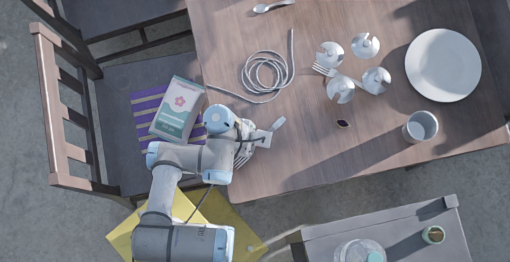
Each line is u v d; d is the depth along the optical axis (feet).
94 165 5.597
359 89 5.212
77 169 7.551
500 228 7.399
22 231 7.396
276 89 5.190
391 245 5.169
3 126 7.663
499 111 5.171
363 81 4.923
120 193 6.019
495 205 7.456
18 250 7.350
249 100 5.181
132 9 6.410
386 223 5.207
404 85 5.219
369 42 4.907
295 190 5.039
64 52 5.391
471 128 5.141
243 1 5.377
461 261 5.142
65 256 7.335
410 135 4.891
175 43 7.885
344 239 5.180
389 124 5.149
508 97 6.211
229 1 5.377
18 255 7.338
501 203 7.461
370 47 4.955
